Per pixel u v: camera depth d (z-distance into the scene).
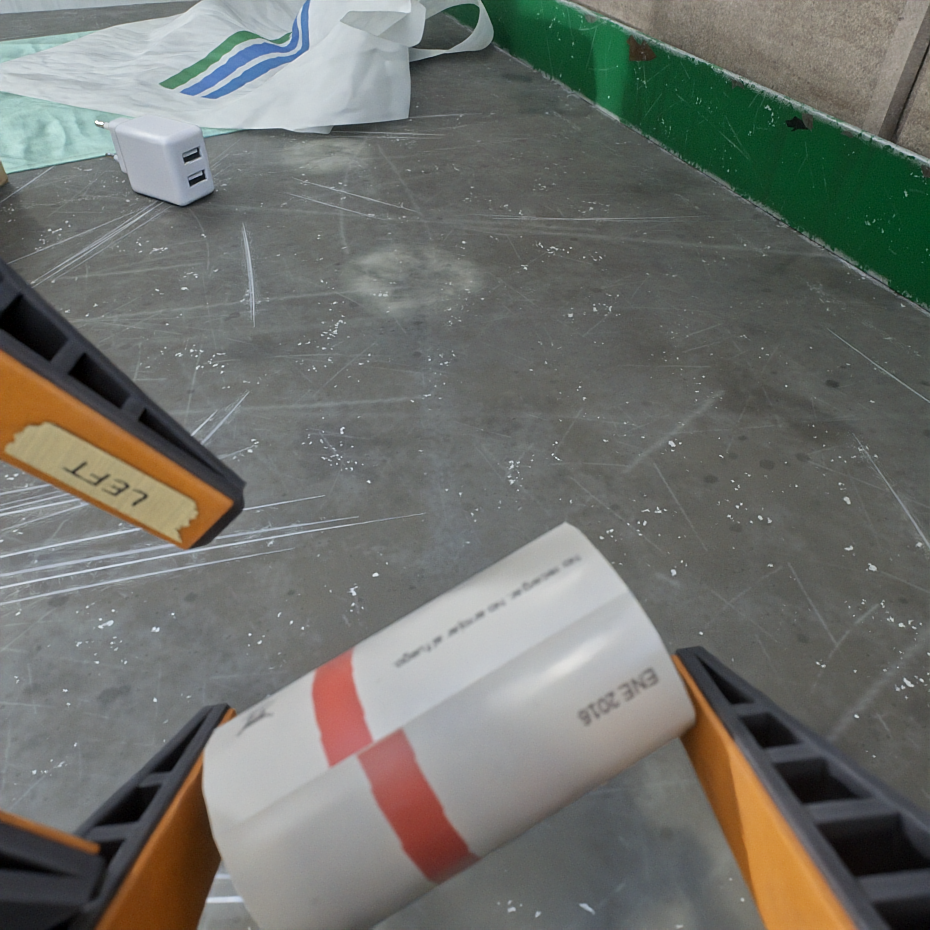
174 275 0.368
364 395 0.298
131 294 0.354
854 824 0.073
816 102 0.389
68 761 0.186
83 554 0.236
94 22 0.741
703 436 0.281
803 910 0.069
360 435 0.280
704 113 0.456
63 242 0.392
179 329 0.332
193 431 0.280
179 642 0.212
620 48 0.517
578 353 0.321
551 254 0.388
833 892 0.064
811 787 0.083
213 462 0.104
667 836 0.174
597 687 0.090
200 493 0.102
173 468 0.099
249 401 0.294
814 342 0.330
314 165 0.474
